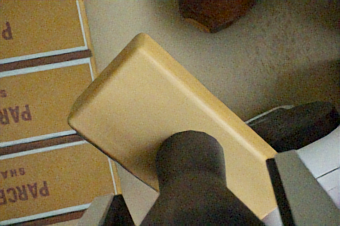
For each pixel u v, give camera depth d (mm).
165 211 64
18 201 299
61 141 292
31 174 297
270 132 241
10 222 301
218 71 328
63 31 285
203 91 98
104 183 305
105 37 313
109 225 73
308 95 341
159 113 93
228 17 276
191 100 92
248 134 102
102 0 309
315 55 336
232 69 329
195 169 83
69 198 303
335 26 334
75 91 292
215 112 94
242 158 100
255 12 324
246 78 332
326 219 55
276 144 225
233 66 329
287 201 63
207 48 324
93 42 313
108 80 89
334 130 228
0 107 287
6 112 288
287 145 225
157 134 96
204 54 325
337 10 332
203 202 64
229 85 331
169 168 87
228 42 325
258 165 101
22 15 280
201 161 86
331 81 341
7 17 279
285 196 64
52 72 288
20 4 279
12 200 298
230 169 101
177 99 91
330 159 217
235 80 331
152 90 90
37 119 292
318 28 333
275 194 65
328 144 221
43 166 297
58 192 302
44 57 282
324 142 222
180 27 319
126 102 91
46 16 282
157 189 104
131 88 90
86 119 93
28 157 295
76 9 283
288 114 259
